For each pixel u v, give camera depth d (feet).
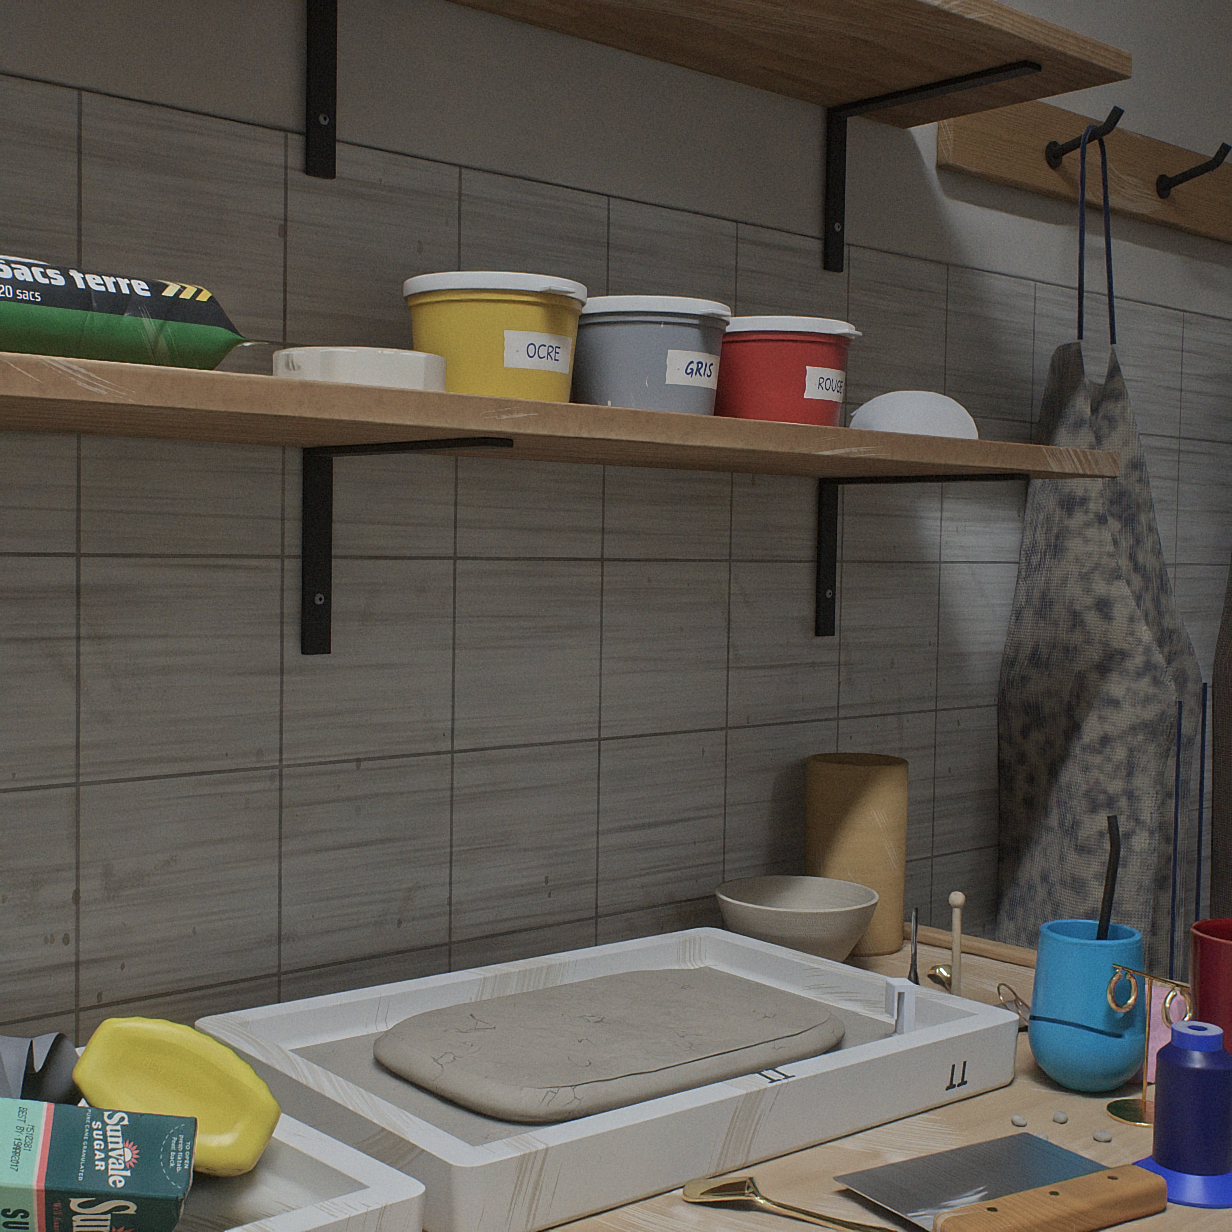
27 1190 2.199
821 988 4.073
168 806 3.691
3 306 2.679
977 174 5.446
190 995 3.748
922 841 5.485
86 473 3.531
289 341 3.838
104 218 3.531
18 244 3.412
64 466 3.498
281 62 3.806
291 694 3.885
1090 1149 3.304
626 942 4.294
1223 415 6.644
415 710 4.119
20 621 3.451
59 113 3.456
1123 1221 2.945
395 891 4.104
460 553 4.188
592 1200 2.919
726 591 4.824
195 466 3.696
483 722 4.261
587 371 3.932
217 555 3.742
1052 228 5.834
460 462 4.175
